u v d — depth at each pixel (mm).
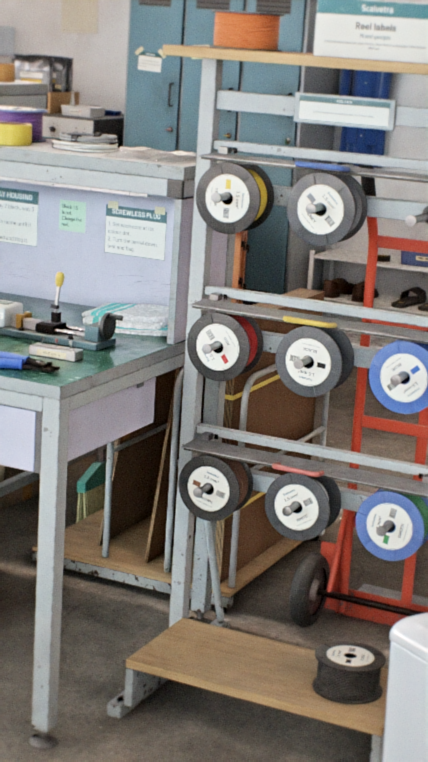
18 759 2978
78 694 3280
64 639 3564
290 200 2983
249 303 6736
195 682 3084
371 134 6727
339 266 7010
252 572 3911
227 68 6560
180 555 3363
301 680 3101
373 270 3583
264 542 4061
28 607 3741
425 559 4271
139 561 3937
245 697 3038
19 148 3357
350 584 4039
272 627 3715
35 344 3100
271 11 6418
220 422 3582
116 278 3606
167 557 3860
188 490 3221
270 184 3072
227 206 3047
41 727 3025
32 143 3506
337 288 6749
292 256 6644
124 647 3540
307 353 3032
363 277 6967
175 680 3106
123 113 7353
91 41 7353
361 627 3751
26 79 7024
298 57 2813
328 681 3023
